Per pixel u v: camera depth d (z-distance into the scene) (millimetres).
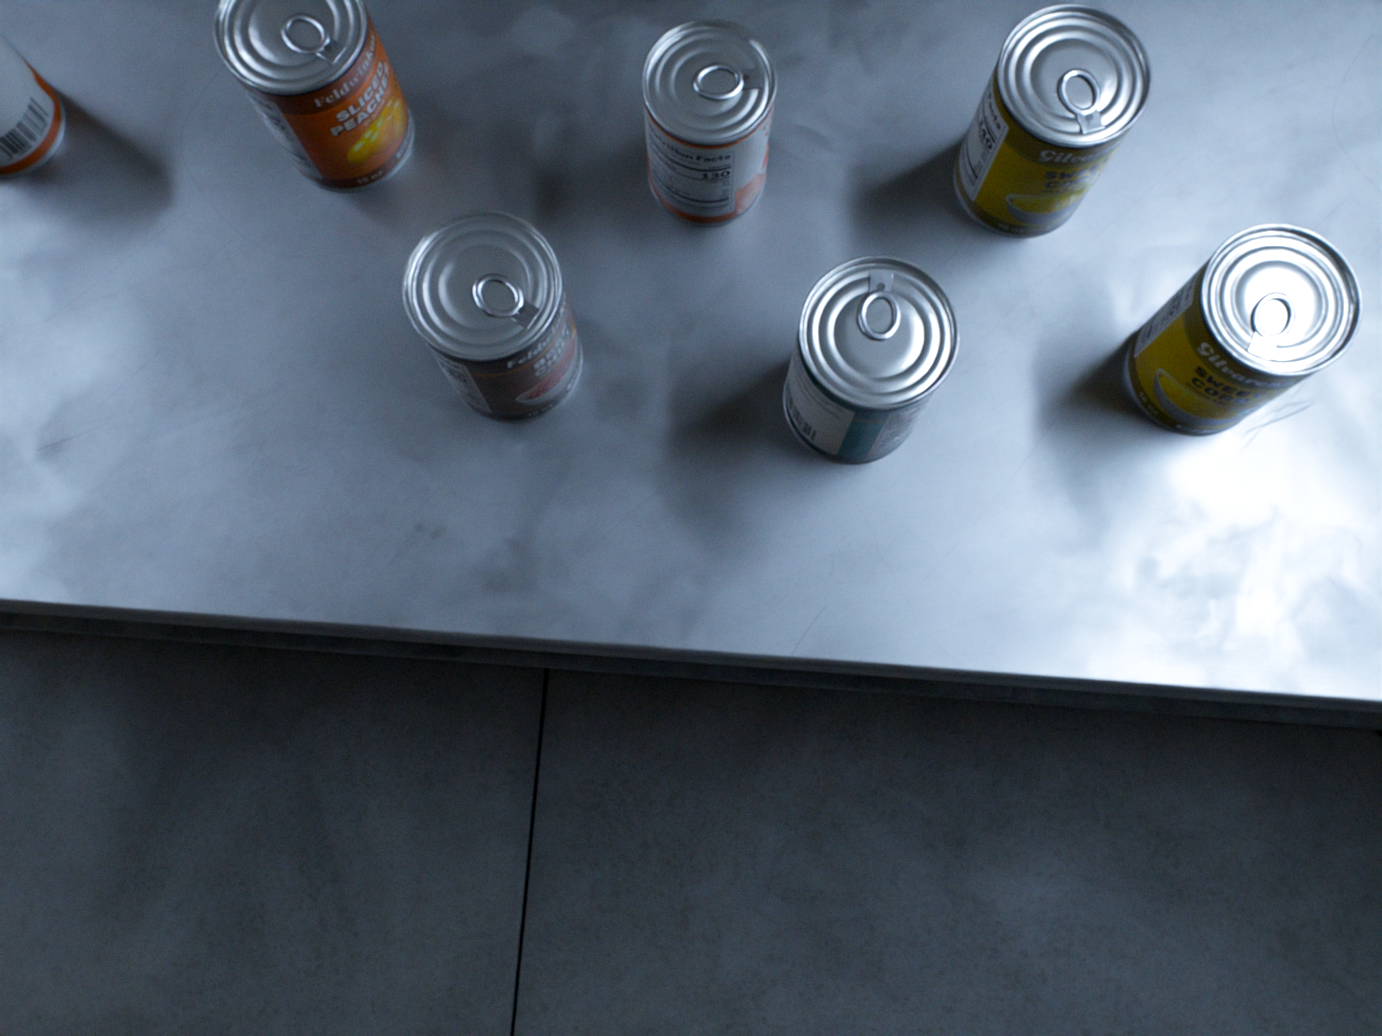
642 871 1505
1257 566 703
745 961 1486
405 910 1498
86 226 742
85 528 708
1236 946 1487
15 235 741
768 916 1495
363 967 1486
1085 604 699
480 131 753
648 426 719
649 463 715
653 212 743
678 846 1511
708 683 1547
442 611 699
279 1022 1475
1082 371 724
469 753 1532
